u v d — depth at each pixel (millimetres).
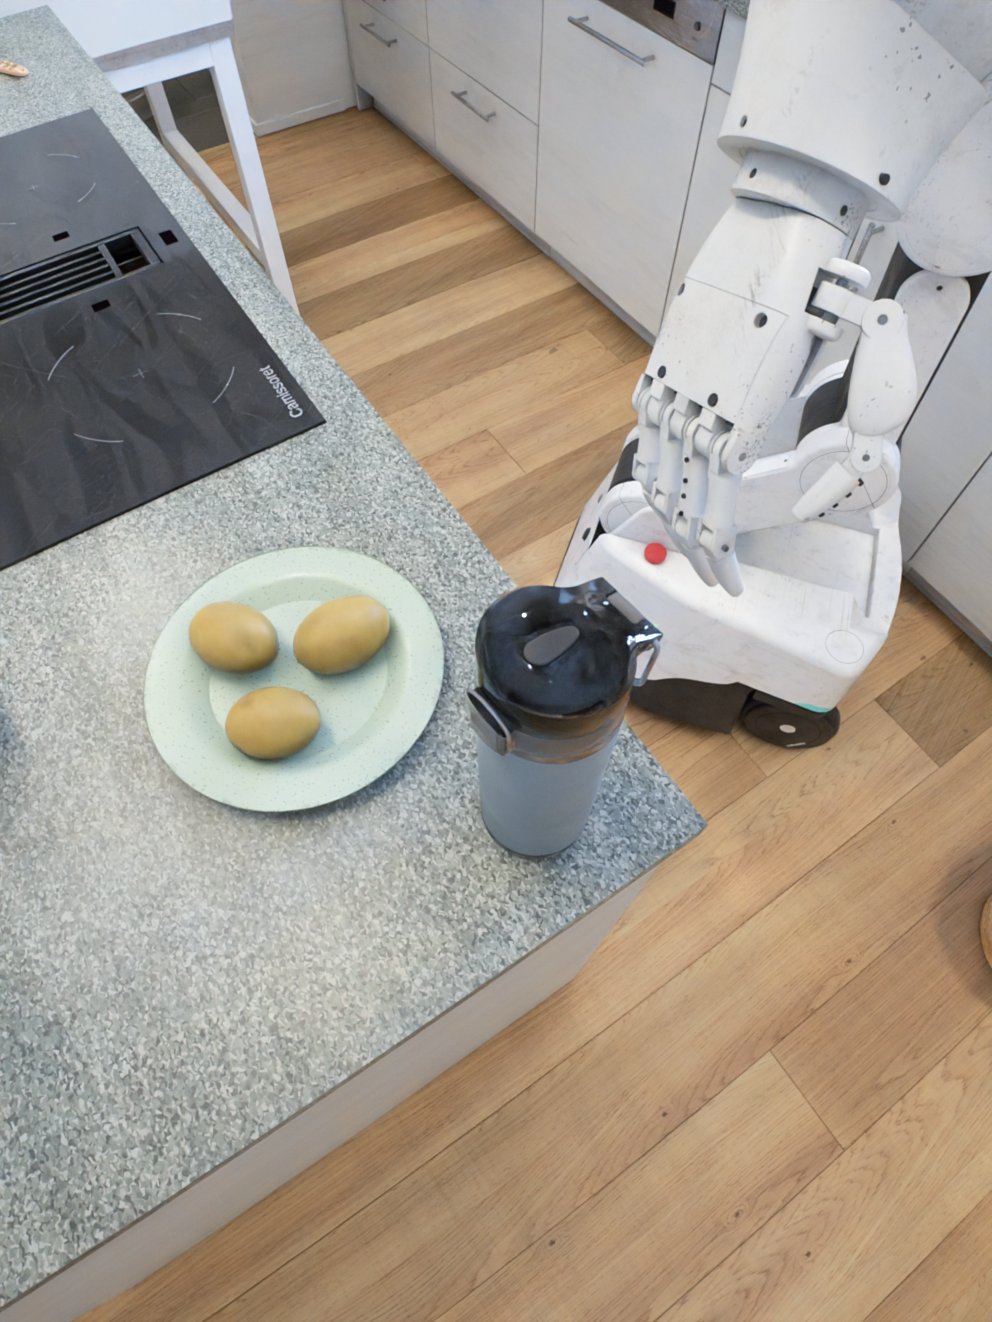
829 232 284
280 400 775
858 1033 1317
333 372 802
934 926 1409
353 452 746
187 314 843
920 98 261
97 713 603
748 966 1373
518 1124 1244
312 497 717
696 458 340
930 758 1579
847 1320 1111
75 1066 478
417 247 2430
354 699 608
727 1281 1137
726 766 1565
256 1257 1144
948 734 1606
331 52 2705
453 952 519
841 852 1479
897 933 1403
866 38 243
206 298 857
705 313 321
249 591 644
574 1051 1300
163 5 1464
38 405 770
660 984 1356
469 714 368
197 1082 476
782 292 288
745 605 1310
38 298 860
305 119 2824
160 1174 450
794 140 263
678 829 564
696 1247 1160
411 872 546
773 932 1403
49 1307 611
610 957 1378
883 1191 1197
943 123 271
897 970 1370
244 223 2113
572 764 380
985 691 1658
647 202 1833
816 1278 1138
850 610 1308
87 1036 487
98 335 824
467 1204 1186
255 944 519
